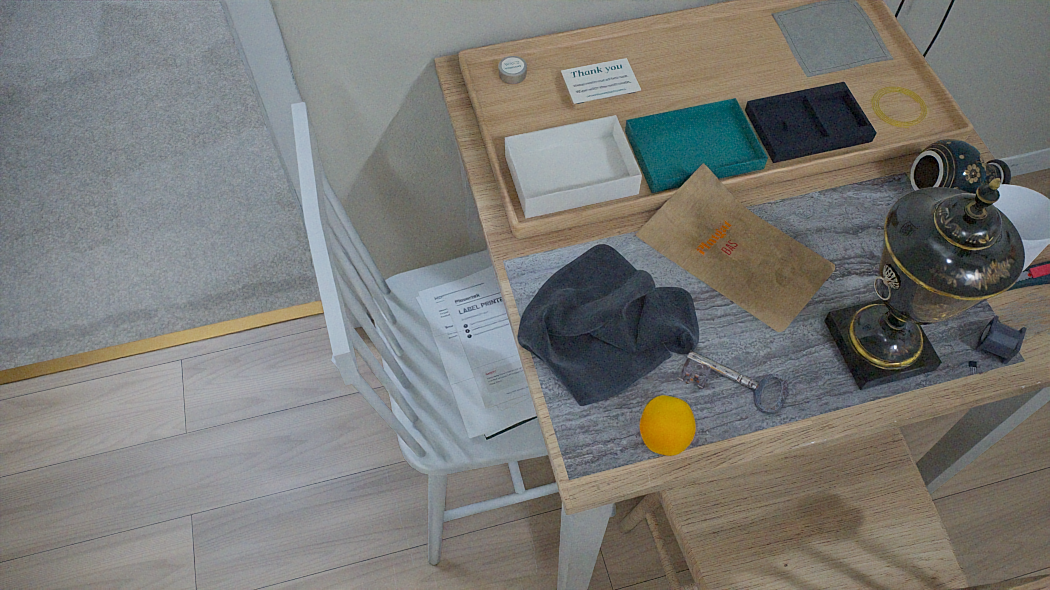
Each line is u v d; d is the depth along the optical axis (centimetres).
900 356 104.7
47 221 210.2
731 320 111.2
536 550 169.3
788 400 105.3
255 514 172.7
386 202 163.8
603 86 129.2
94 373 188.8
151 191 215.2
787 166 120.9
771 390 106.0
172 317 196.3
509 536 170.7
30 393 186.2
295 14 123.8
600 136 125.9
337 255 113.9
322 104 139.2
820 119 125.9
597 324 107.5
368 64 134.9
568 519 115.8
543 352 104.9
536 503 174.2
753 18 140.0
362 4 125.4
